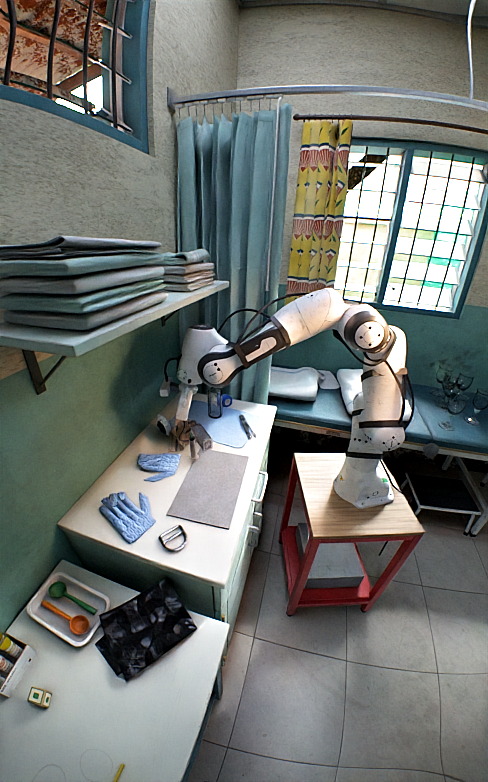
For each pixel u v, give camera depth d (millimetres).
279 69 1203
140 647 487
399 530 834
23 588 543
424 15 850
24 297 395
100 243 394
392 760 604
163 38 661
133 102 693
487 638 966
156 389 1048
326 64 1142
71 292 366
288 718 795
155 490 748
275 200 846
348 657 978
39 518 584
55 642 483
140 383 935
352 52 1083
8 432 494
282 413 1396
